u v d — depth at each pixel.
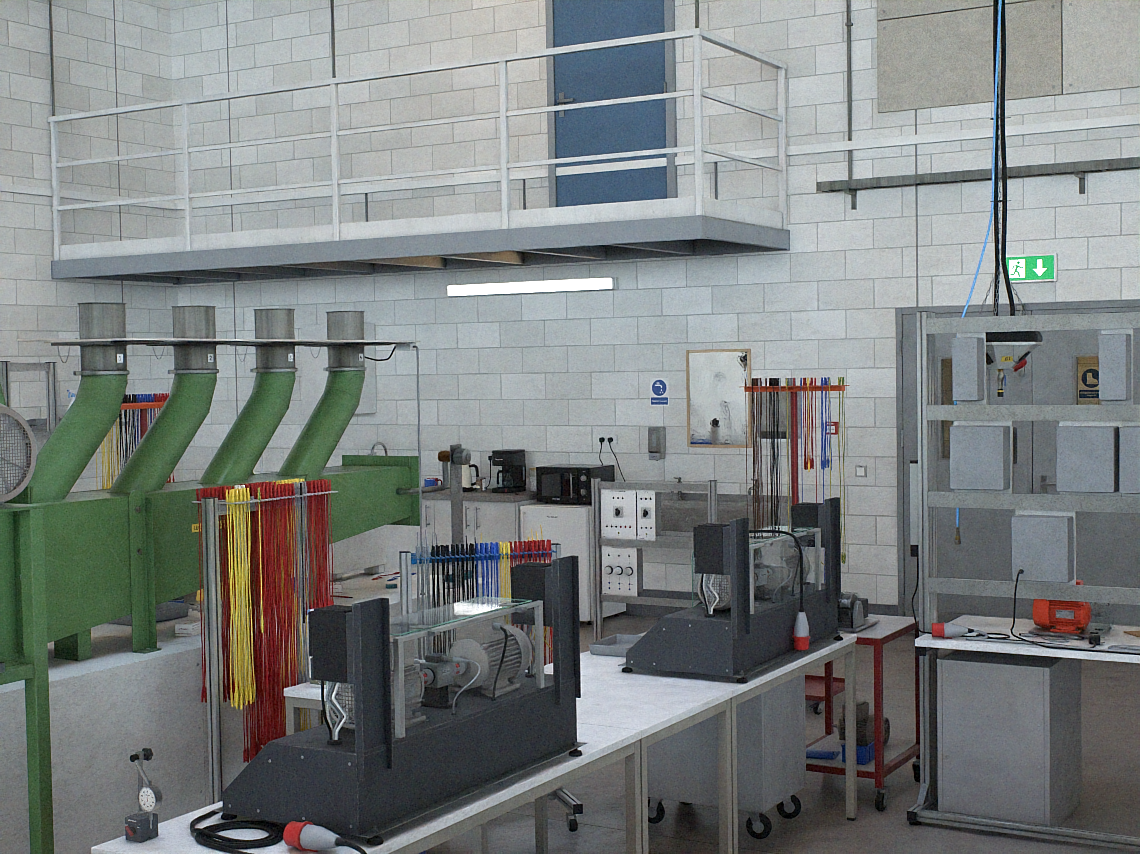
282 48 13.051
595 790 6.833
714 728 6.092
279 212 13.147
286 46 13.029
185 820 3.843
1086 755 7.290
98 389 5.567
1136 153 9.680
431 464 12.475
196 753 5.623
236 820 3.835
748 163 10.987
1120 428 5.843
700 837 6.127
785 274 10.884
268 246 11.405
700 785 6.134
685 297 11.280
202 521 5.304
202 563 5.855
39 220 12.451
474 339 12.215
